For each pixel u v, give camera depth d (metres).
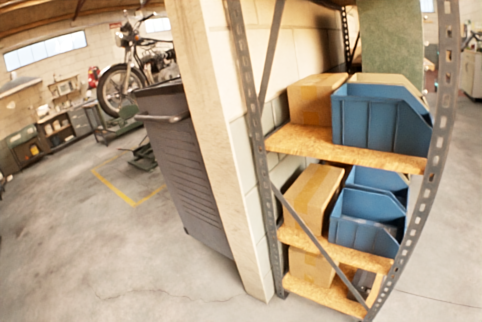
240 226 0.696
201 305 0.950
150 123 0.913
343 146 0.488
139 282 1.109
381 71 0.681
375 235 0.527
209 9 0.428
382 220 0.647
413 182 1.409
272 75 0.659
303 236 0.699
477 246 0.754
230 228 0.744
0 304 0.814
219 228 0.946
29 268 1.185
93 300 0.981
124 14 2.323
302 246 0.662
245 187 0.625
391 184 0.742
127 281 1.117
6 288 0.961
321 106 0.594
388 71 0.664
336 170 0.783
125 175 2.479
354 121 0.445
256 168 0.656
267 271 0.836
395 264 0.455
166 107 0.778
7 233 1.628
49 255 1.333
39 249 1.398
